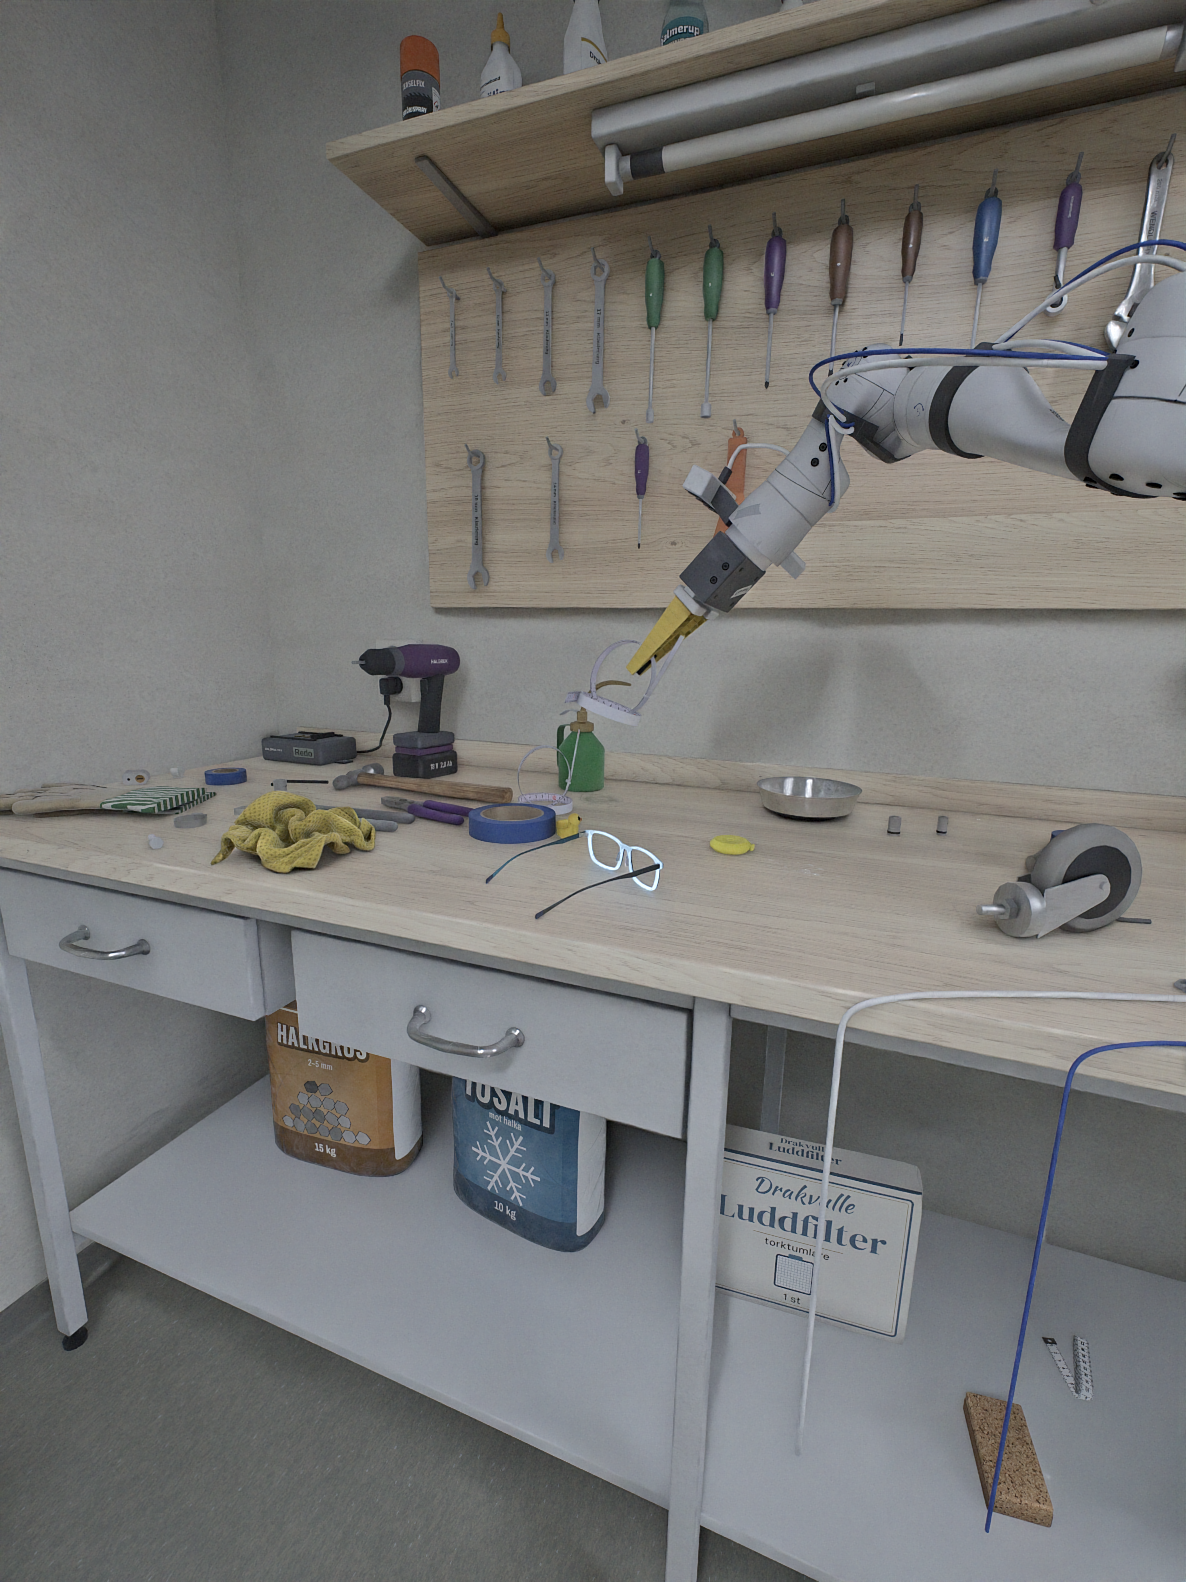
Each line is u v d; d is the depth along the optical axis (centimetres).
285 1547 90.8
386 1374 91.7
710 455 108.6
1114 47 72.3
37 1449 101.1
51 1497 95.6
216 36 127.4
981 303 92.7
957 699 105.7
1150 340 39.9
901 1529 75.8
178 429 127.7
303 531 142.5
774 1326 97.8
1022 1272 107.1
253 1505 95.0
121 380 117.7
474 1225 113.5
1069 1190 114.1
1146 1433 85.7
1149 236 83.5
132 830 88.9
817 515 72.1
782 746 116.4
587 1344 94.8
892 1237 92.5
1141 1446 84.3
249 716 148.1
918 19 75.6
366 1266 105.8
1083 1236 114.8
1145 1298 103.3
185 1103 142.9
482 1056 66.8
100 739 120.1
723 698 118.4
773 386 103.5
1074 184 84.6
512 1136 107.5
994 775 105.9
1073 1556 74.0
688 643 118.7
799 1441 58.8
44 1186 107.9
